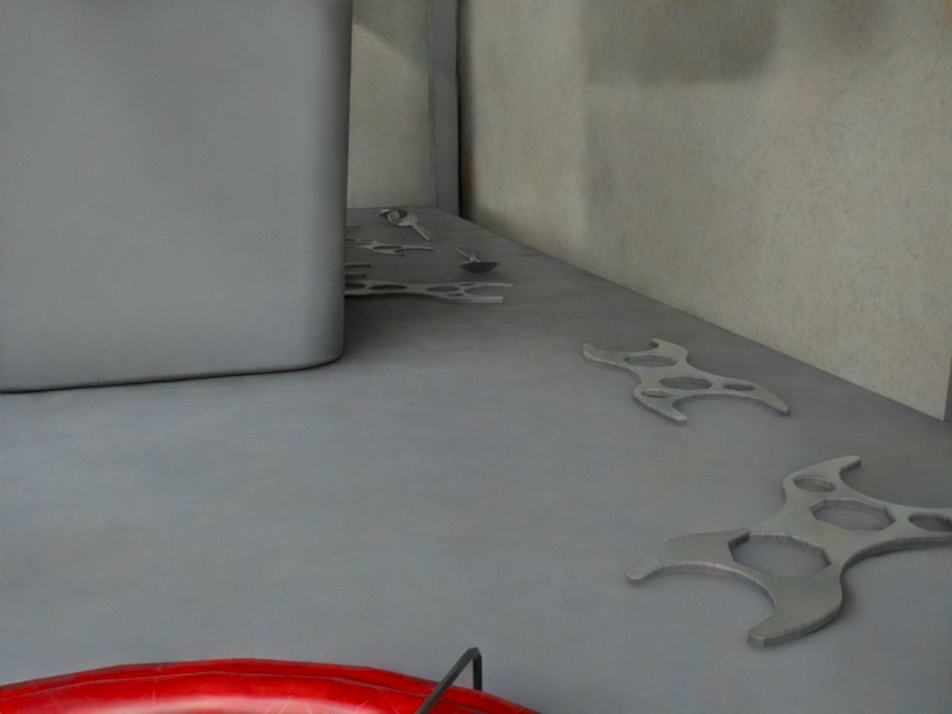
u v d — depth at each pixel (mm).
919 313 548
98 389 518
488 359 572
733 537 321
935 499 359
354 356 583
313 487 379
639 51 879
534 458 408
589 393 501
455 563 314
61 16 456
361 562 315
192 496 371
